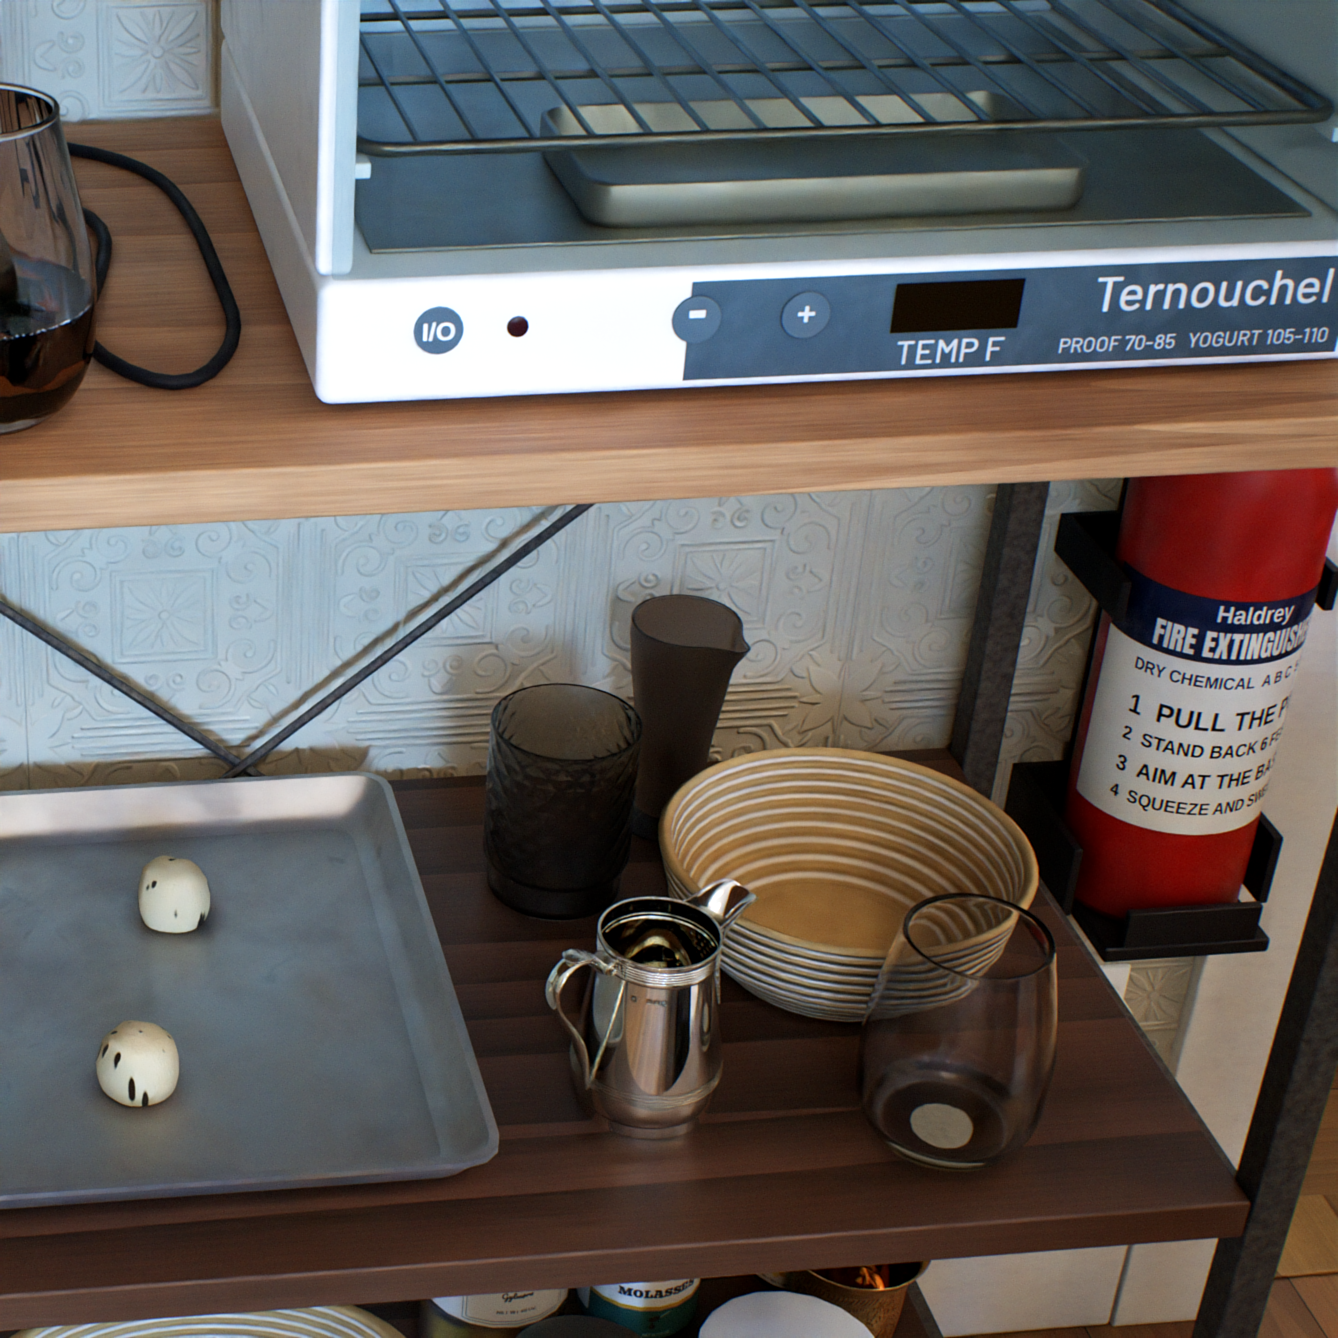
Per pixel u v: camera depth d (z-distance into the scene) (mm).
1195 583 1359
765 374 966
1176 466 963
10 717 1460
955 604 1480
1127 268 957
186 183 1190
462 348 949
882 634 1486
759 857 1377
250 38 1094
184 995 1309
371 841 1419
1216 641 1370
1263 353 981
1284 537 1336
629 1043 1187
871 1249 1163
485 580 1409
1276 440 961
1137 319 968
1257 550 1339
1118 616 1392
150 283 1083
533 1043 1276
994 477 958
